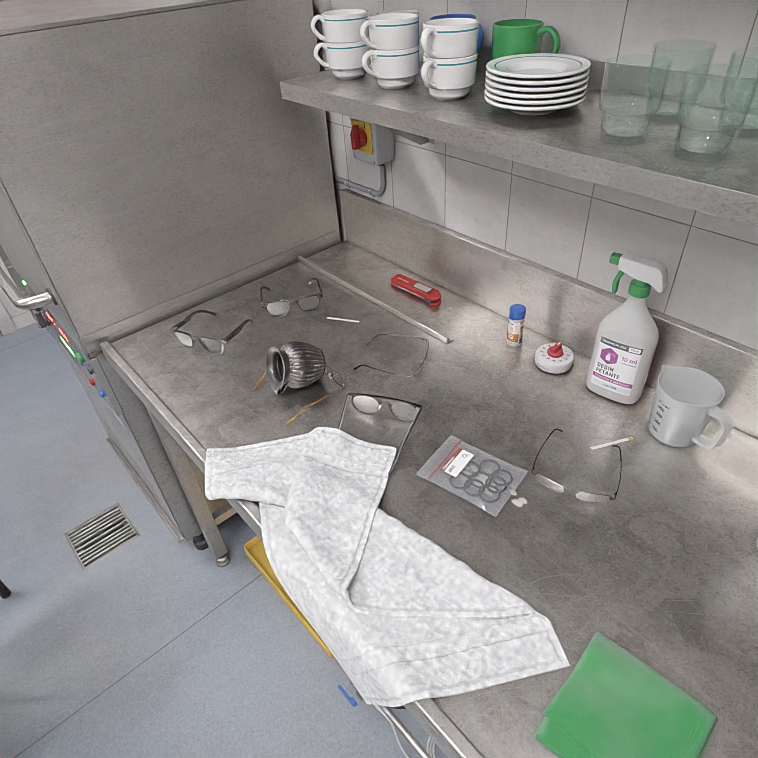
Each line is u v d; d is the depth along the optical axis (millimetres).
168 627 1660
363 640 711
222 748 1409
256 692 1507
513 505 878
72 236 1141
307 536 819
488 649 706
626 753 607
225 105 1230
